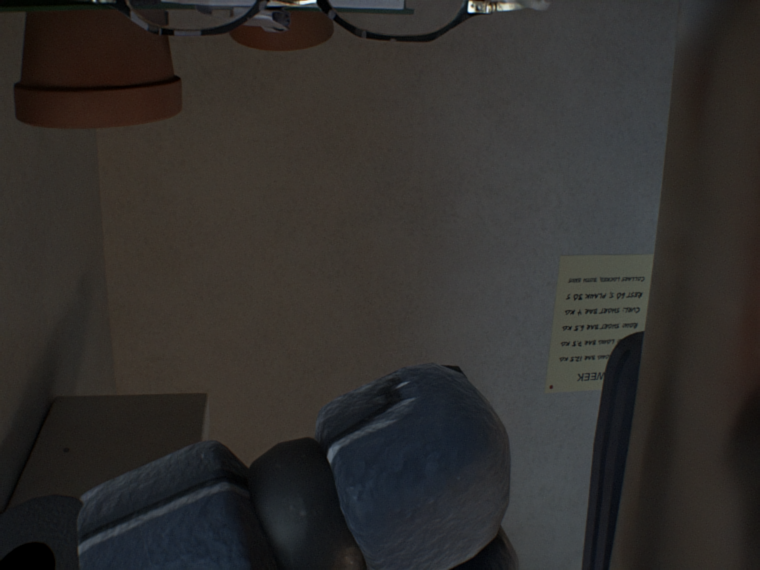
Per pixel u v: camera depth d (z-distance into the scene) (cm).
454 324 137.8
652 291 9.9
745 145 7.3
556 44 124.9
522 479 151.4
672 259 9.0
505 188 131.3
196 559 5.8
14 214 75.2
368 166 125.9
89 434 81.6
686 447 8.6
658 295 9.5
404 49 120.9
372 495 6.1
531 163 130.7
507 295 137.8
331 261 130.0
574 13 123.8
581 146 131.4
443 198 130.0
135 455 78.6
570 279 138.9
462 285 135.7
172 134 118.7
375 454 6.3
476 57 123.3
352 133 123.7
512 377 143.5
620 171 134.2
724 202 7.7
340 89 121.2
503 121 127.5
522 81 125.9
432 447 6.3
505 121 127.6
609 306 142.2
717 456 8.1
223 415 135.5
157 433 82.8
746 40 7.2
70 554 6.0
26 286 79.2
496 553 7.7
